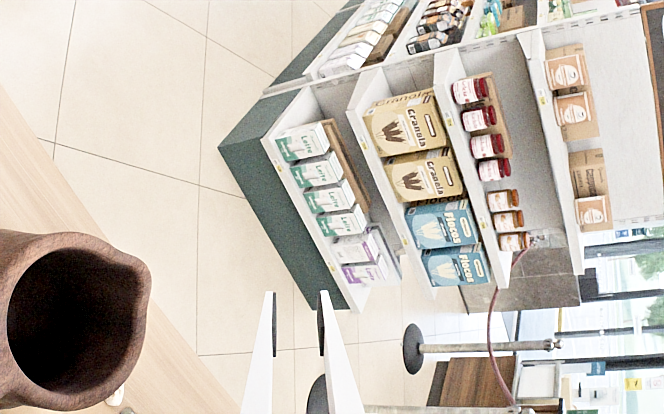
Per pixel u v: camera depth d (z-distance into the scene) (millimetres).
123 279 352
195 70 1996
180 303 1788
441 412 2155
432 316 3818
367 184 2410
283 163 1960
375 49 2448
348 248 2133
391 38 2548
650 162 1867
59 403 286
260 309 2156
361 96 1854
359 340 2835
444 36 2280
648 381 4939
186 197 1880
